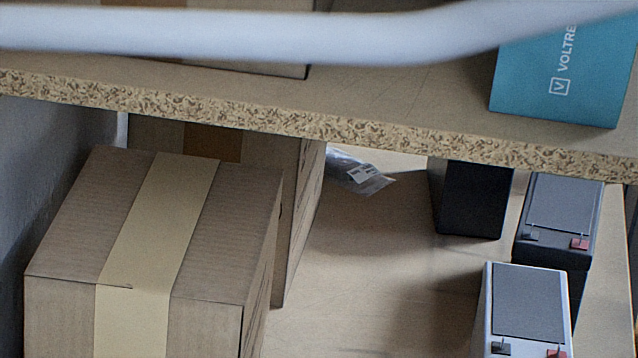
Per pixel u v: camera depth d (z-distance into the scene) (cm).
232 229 102.9
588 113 79.9
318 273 134.2
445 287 133.6
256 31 22.1
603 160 77.5
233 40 22.3
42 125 115.9
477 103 82.0
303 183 126.4
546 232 123.4
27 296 96.6
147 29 23.0
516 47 78.9
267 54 22.2
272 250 111.7
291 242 125.7
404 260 137.3
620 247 142.5
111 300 95.6
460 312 130.0
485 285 115.3
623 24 77.0
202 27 22.5
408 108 80.7
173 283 95.9
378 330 126.5
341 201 146.7
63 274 96.0
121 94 81.0
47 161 119.2
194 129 121.2
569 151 77.6
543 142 78.1
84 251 98.8
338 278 133.7
